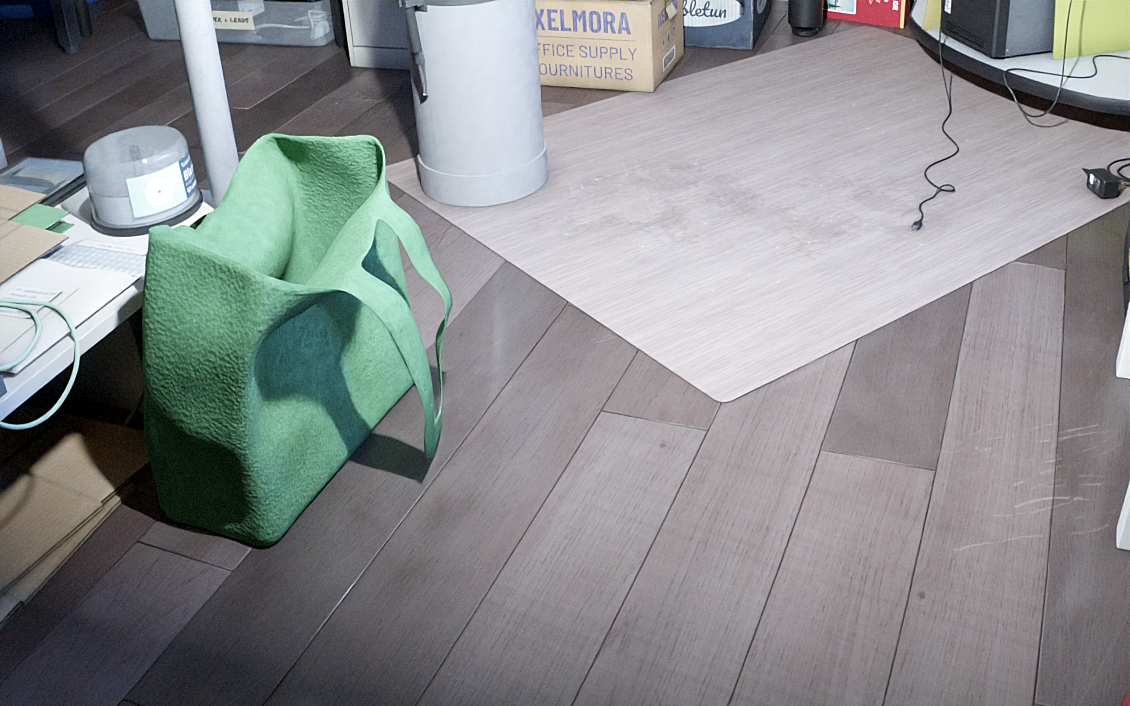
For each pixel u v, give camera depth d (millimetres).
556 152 2015
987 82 2216
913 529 1159
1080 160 1888
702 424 1334
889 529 1162
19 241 1299
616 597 1109
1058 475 1211
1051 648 1007
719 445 1300
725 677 1014
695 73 2319
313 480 1244
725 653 1039
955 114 2080
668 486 1245
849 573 1113
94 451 1327
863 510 1190
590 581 1130
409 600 1121
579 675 1028
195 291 1085
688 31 2452
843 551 1140
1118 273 1567
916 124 2046
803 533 1167
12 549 1182
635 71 2224
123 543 1211
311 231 1415
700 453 1290
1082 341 1428
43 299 1189
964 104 2120
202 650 1074
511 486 1262
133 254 1296
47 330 1136
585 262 1673
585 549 1170
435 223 1813
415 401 1407
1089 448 1246
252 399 1107
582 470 1278
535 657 1050
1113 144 1941
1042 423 1291
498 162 1818
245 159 1317
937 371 1393
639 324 1522
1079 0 1999
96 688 1036
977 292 1545
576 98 2239
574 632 1074
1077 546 1116
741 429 1322
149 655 1071
